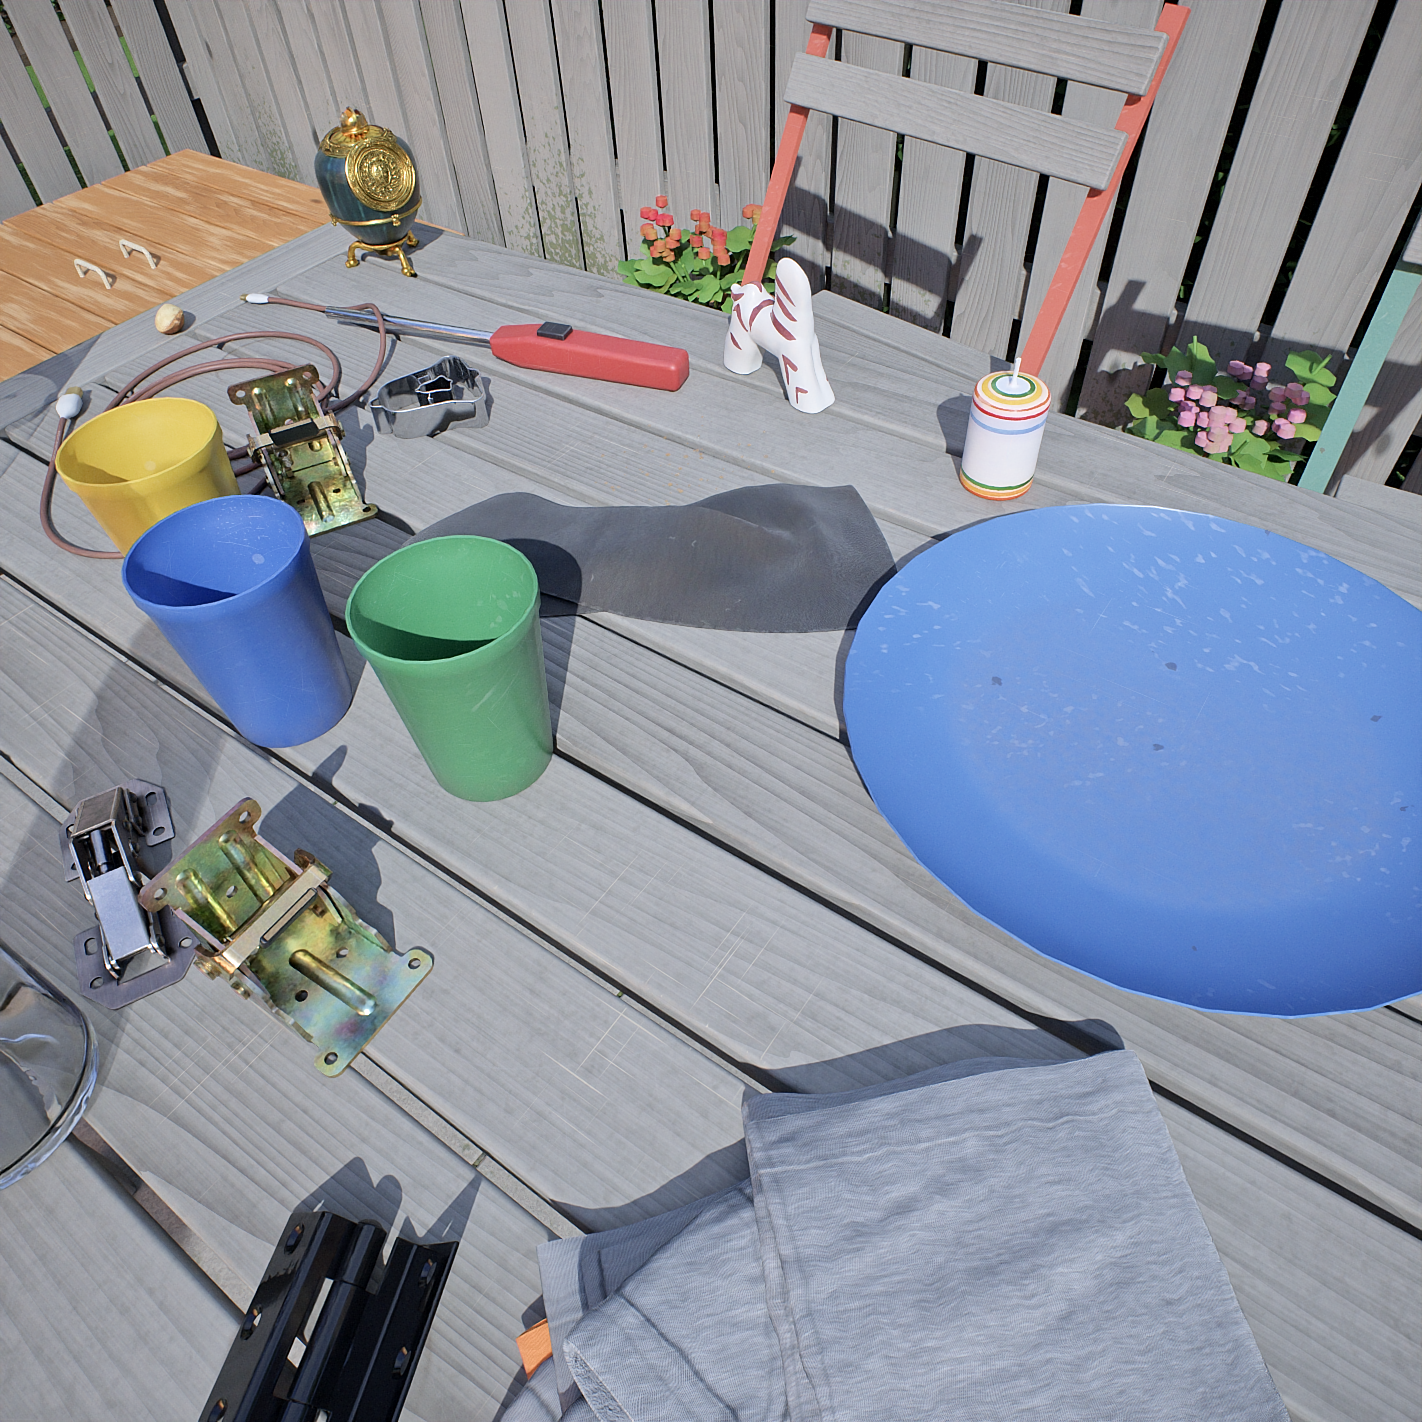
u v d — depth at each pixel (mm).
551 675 480
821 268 1746
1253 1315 292
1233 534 500
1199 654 467
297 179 2493
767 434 607
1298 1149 325
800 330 591
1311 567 483
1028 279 1552
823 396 616
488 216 2164
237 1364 287
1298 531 528
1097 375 1562
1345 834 398
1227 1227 309
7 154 2260
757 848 411
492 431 622
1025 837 403
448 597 418
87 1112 348
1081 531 510
